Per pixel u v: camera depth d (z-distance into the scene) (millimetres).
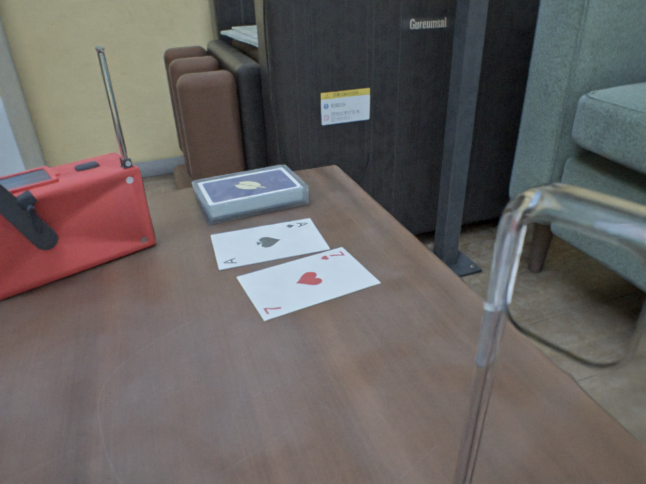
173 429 239
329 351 285
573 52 783
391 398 253
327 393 257
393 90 953
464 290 334
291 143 933
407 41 916
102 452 229
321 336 297
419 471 216
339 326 305
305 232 412
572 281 1028
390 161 1027
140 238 388
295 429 238
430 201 1113
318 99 910
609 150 730
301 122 920
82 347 294
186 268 369
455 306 319
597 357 828
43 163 1473
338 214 442
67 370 277
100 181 351
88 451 229
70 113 1464
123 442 233
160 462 223
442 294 331
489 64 998
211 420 244
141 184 372
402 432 234
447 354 280
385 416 243
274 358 282
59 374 274
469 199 1150
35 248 339
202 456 226
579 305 955
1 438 236
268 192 447
